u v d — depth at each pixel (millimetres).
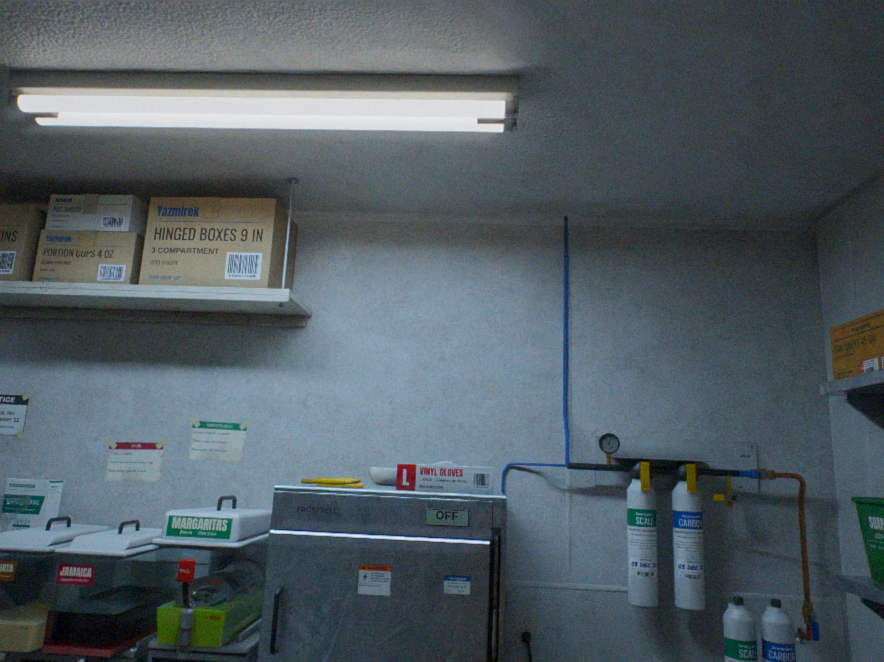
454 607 1464
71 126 1805
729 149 1770
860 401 1558
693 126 1661
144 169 2060
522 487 2118
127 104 1520
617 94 1535
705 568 2040
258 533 1827
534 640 2021
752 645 1828
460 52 1405
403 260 2296
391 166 1962
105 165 2044
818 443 2099
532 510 2102
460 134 1754
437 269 2283
